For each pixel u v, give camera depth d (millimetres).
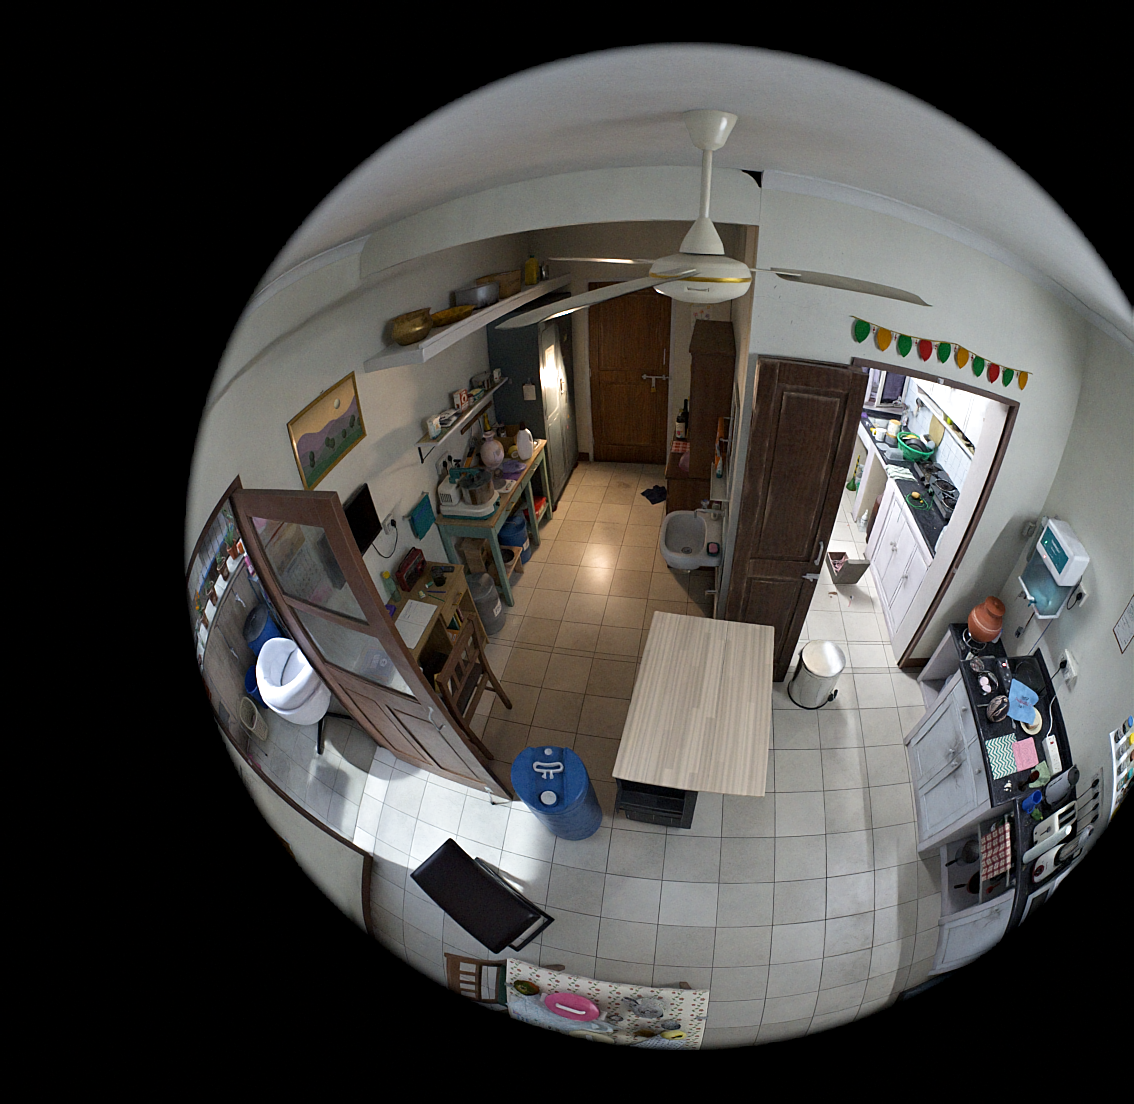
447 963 713
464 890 1361
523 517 3823
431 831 1912
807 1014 1019
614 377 4456
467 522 2873
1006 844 1234
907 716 2751
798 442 1899
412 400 2387
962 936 1094
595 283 3808
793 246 1474
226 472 850
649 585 3654
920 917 1536
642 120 591
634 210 1409
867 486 4158
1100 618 1456
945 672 2870
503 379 3344
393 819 1887
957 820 1687
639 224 3391
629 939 1594
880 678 3012
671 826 2133
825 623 3414
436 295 2318
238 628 1994
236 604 2000
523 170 1040
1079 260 493
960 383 1736
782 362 1674
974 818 1528
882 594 3566
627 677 2982
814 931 1616
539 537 3925
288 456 1329
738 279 754
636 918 1712
